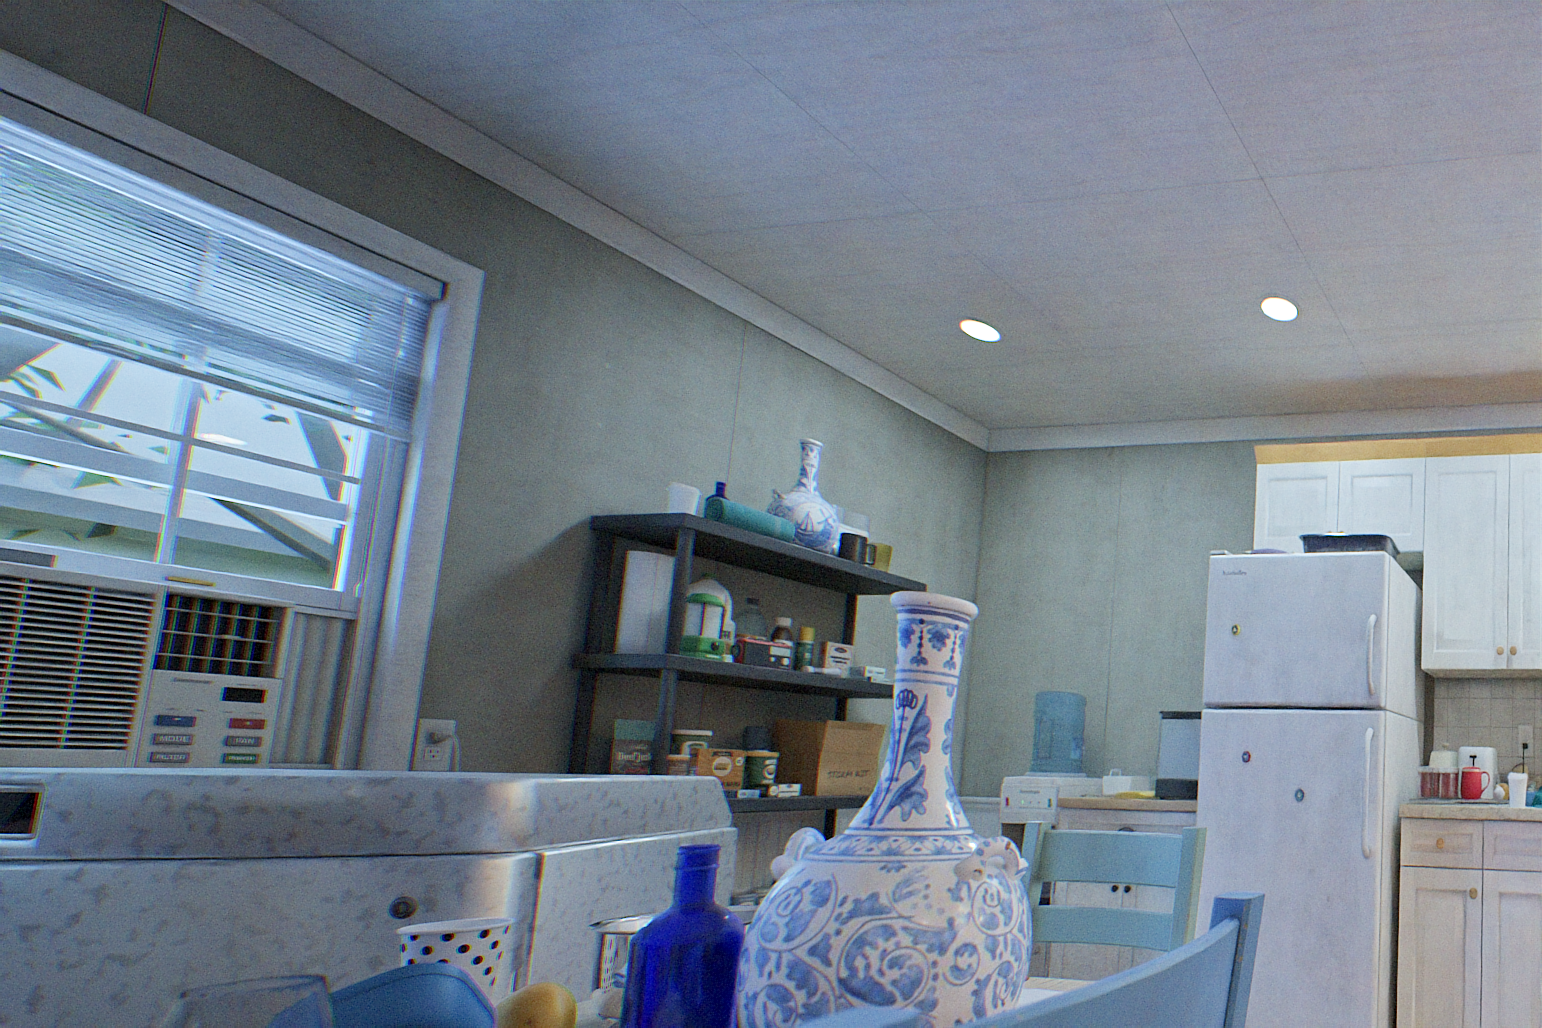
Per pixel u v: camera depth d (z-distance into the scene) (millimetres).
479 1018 654
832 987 585
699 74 1999
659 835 1523
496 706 2271
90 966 985
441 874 1129
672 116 2131
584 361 2470
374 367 2059
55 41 1618
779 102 2078
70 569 1662
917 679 693
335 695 2024
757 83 2022
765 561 2806
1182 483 3931
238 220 1853
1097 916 1388
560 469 2412
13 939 964
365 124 2028
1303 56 1910
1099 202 2418
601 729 2512
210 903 1028
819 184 2370
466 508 2210
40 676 1548
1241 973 611
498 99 2089
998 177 2325
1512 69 1933
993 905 675
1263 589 2964
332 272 2028
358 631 2043
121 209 1704
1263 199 2390
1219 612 2981
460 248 2199
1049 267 2737
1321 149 2193
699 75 2002
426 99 2093
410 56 1966
